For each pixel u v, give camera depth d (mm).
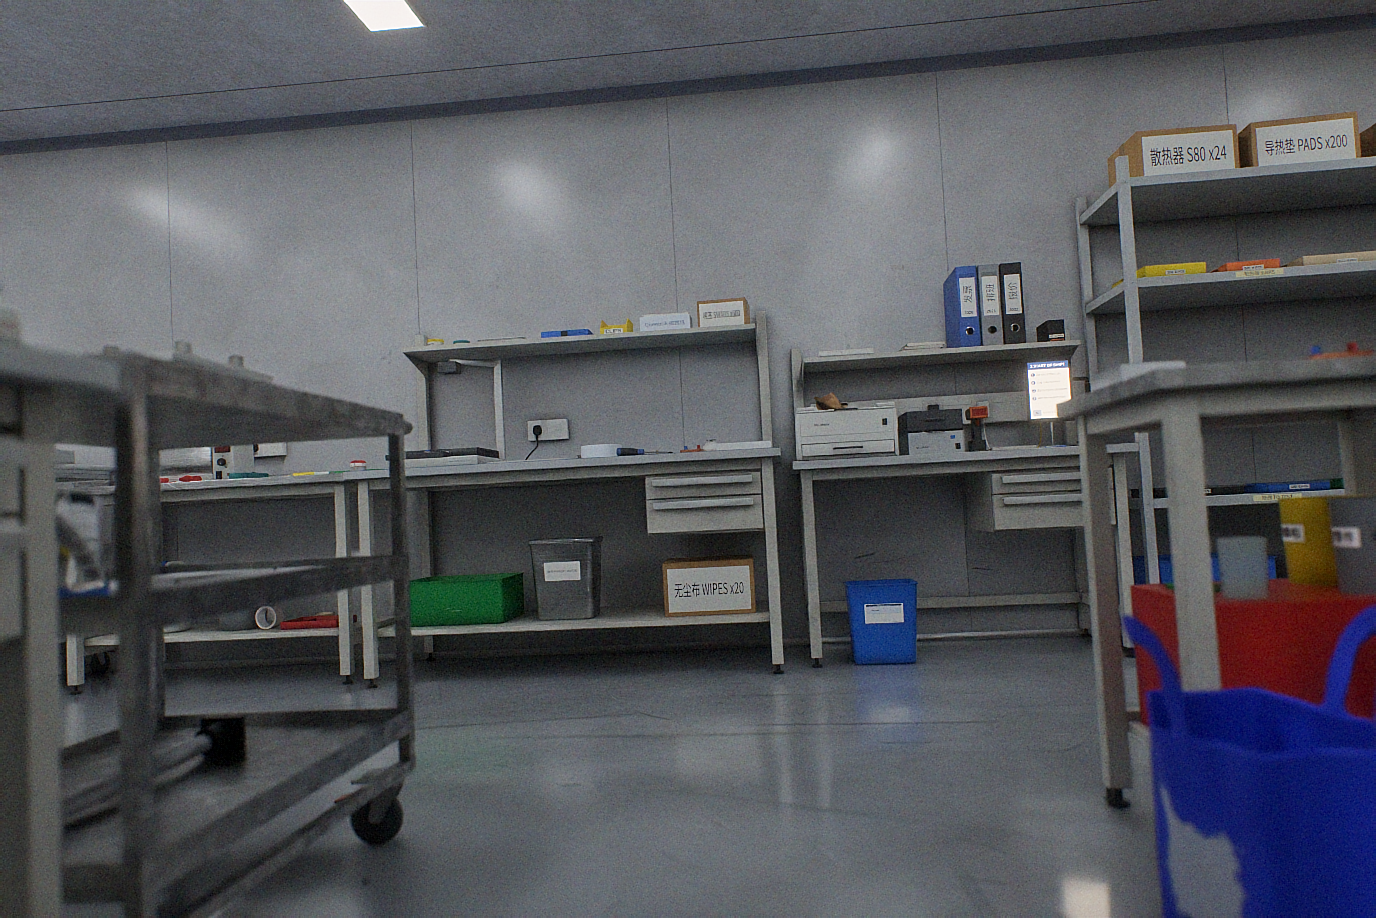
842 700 2800
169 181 4279
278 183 4228
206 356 4226
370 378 4148
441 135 4164
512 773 2198
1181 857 1150
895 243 3952
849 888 1459
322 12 3353
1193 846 1108
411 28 3453
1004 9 3573
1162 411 1429
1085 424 1795
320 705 3141
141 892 1049
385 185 4180
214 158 4263
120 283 4280
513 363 4089
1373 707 1400
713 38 3675
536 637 4028
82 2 3225
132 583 1065
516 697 3099
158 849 1161
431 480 3426
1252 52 3847
